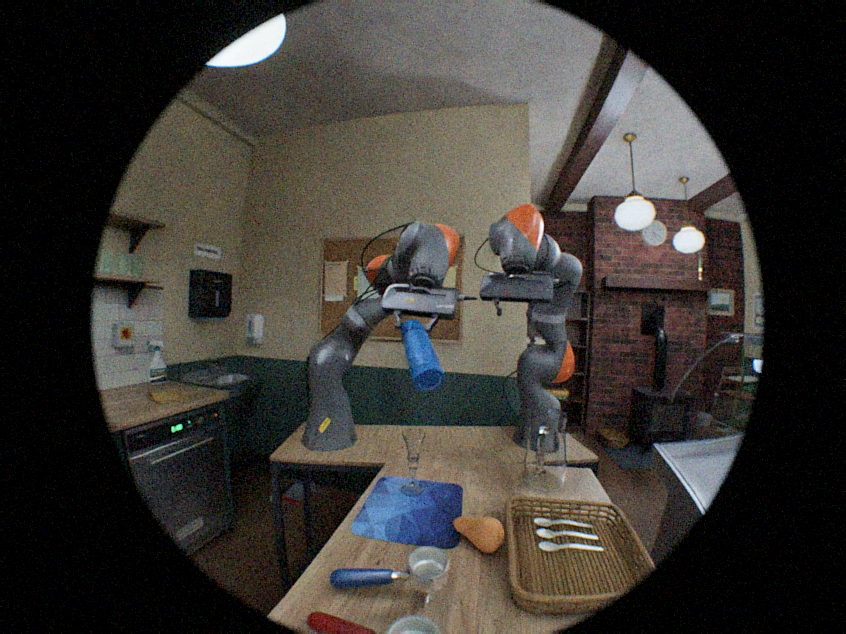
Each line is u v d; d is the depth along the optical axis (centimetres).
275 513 105.9
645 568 42.0
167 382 165.8
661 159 235.8
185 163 177.7
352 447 119.0
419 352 63.7
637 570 44.2
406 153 207.2
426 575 41.0
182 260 184.9
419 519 65.1
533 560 52.0
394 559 52.7
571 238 371.1
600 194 328.7
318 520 181.7
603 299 332.1
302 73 164.5
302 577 46.0
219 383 208.6
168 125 156.7
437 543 57.4
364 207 214.1
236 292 235.3
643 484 224.8
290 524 174.6
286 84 173.3
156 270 166.5
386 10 120.9
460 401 200.8
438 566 45.7
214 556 134.3
